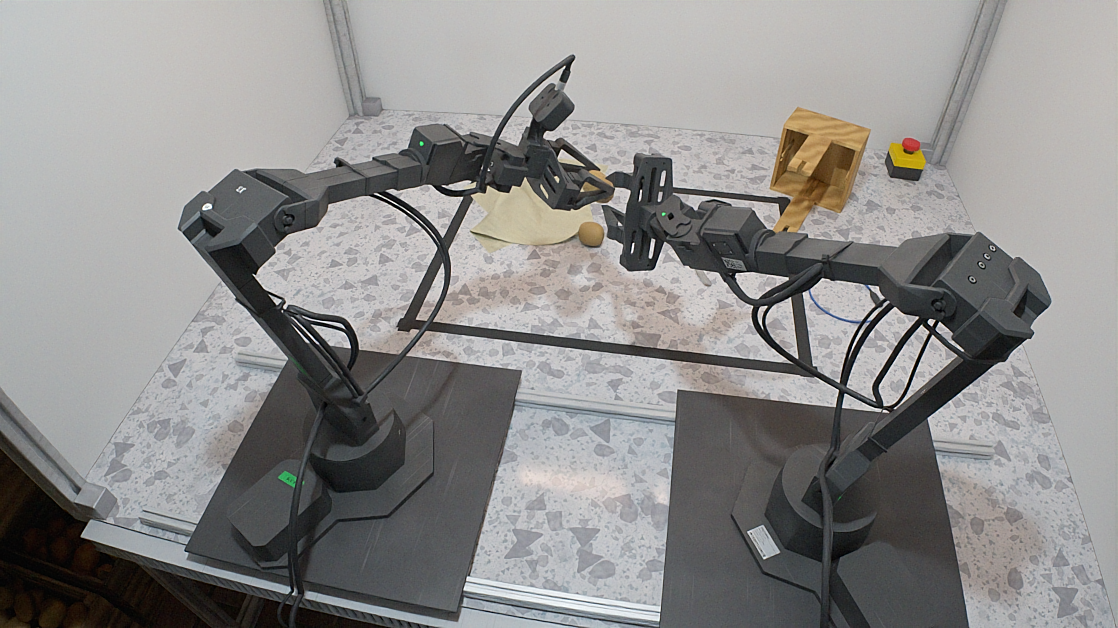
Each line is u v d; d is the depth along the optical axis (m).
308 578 0.782
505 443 0.952
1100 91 0.869
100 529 0.851
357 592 0.771
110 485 0.899
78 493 0.859
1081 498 0.841
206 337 1.110
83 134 0.839
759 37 1.374
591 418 0.981
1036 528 0.823
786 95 1.456
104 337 0.929
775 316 1.122
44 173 0.782
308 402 0.976
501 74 1.545
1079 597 0.748
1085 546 0.797
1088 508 0.821
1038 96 1.053
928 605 0.686
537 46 1.480
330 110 1.550
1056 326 0.963
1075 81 0.937
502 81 1.558
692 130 1.562
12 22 0.688
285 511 0.788
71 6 0.774
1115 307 0.816
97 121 0.861
